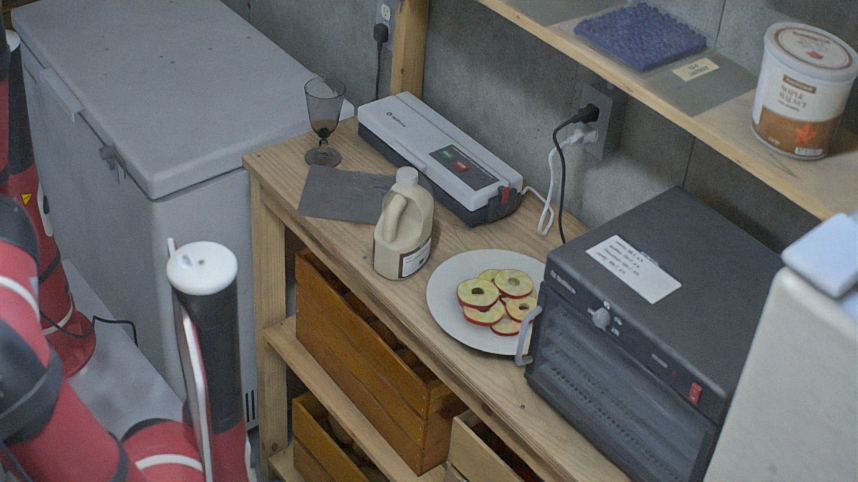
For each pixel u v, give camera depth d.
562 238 1.771
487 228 1.875
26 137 1.577
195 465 1.192
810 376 0.787
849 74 1.152
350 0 2.331
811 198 1.161
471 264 1.768
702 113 1.295
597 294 1.340
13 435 0.848
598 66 1.387
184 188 2.099
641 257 1.405
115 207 2.264
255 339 2.284
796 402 0.807
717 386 1.213
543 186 1.982
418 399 1.842
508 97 1.985
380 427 2.006
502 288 1.698
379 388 1.957
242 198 2.198
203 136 2.139
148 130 2.142
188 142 2.116
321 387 2.105
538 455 1.514
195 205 2.117
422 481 1.931
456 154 1.925
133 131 2.135
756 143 1.248
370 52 2.330
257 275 2.162
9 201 0.948
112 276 2.460
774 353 0.813
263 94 2.297
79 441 0.891
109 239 2.383
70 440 0.882
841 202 1.158
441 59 2.122
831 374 0.768
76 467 0.894
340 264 1.838
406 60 2.123
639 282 1.360
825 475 0.801
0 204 0.934
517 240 1.854
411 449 1.925
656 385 1.296
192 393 1.132
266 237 2.101
